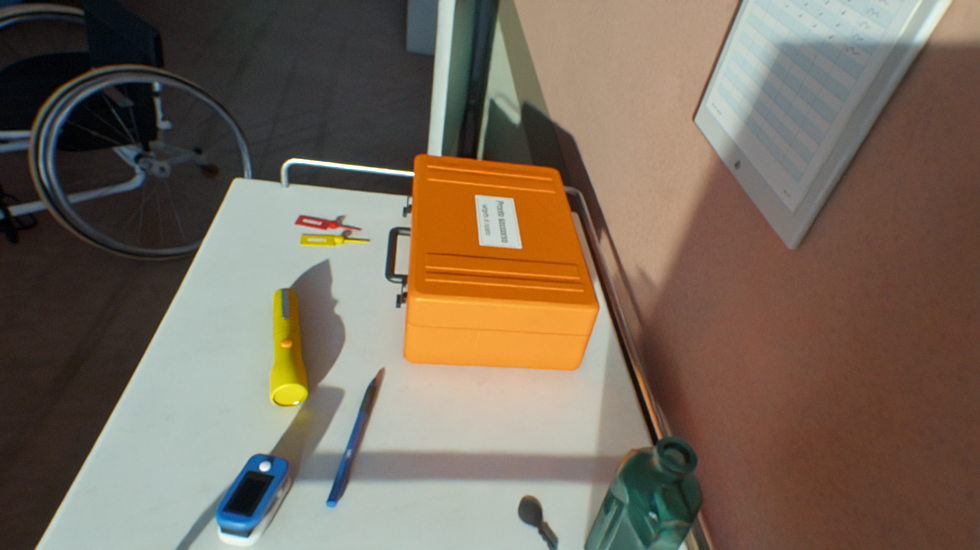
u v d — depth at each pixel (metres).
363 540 0.526
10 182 2.364
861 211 0.453
